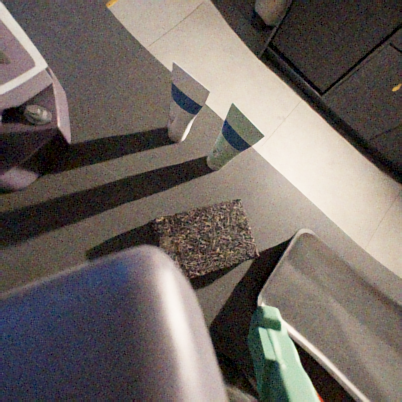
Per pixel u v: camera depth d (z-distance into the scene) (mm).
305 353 353
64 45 367
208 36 1445
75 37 374
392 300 381
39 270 295
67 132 322
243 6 1557
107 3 1313
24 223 302
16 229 299
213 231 335
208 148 388
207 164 380
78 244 311
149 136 368
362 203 1451
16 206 304
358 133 1436
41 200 312
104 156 344
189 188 365
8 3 361
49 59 357
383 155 1511
